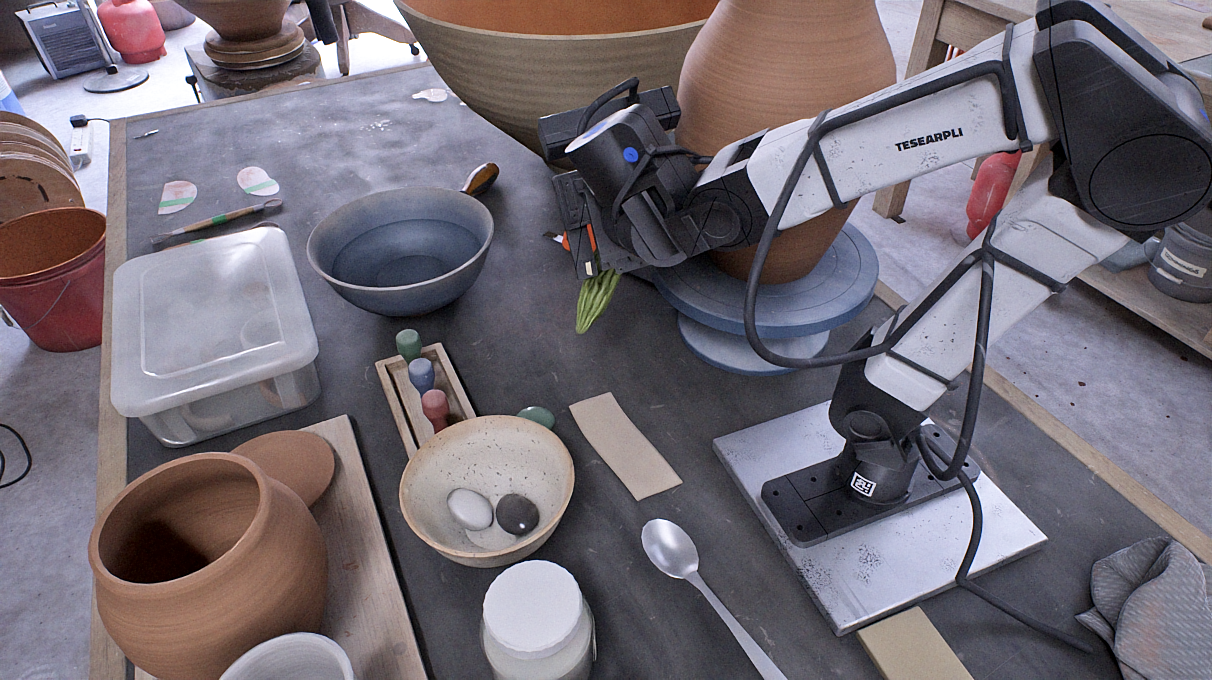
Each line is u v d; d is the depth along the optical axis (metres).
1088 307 2.111
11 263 2.048
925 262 2.284
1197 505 1.610
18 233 2.048
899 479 0.643
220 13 2.395
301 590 0.520
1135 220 0.418
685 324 0.883
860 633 0.598
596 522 0.691
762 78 0.619
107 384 0.837
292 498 0.543
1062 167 0.438
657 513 0.697
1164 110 0.381
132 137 1.296
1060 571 0.646
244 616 0.485
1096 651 0.593
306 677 0.516
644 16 1.259
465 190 1.097
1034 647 0.596
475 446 0.702
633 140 0.551
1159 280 1.894
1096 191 0.417
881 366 0.570
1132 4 1.798
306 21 3.407
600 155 0.560
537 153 1.127
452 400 0.802
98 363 2.005
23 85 3.411
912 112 0.452
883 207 2.457
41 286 1.873
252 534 0.483
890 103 0.441
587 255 0.712
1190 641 0.552
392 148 1.251
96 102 3.262
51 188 2.407
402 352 0.781
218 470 0.545
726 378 0.829
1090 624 0.594
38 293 1.890
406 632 0.595
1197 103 0.413
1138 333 2.026
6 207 2.335
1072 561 0.653
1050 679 0.577
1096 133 0.400
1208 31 1.658
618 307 0.926
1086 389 1.872
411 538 0.681
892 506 0.662
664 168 0.561
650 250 0.589
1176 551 0.576
